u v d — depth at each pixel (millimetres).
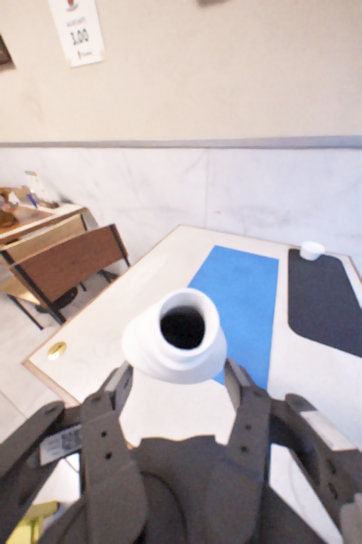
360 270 632
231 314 417
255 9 403
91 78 652
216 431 258
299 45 405
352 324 390
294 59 420
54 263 628
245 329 384
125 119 686
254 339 365
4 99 903
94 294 1454
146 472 54
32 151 1048
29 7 604
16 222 918
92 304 458
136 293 486
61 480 670
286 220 643
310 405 82
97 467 51
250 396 87
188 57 501
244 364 326
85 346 367
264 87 469
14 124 979
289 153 527
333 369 320
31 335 1167
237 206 693
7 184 1430
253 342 360
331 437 65
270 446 81
